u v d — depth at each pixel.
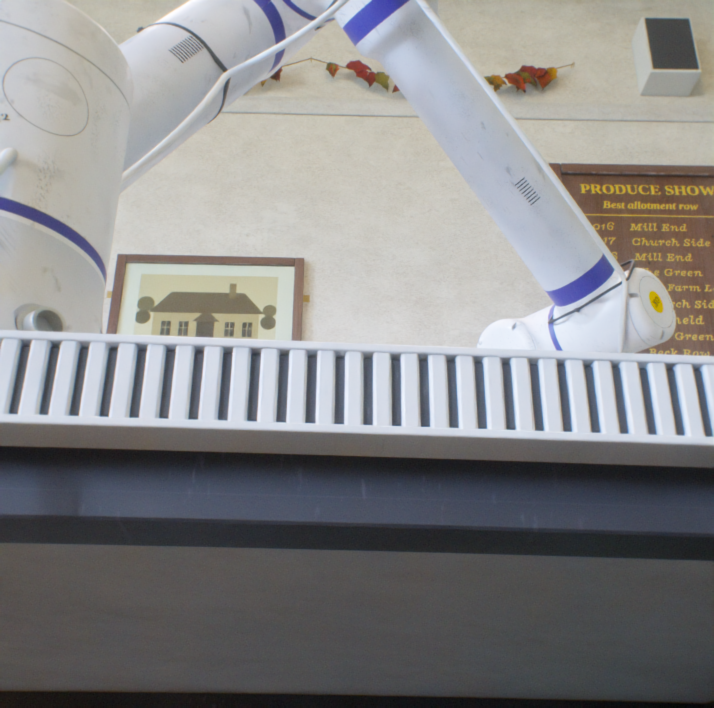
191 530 0.426
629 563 0.676
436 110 1.083
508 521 0.422
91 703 1.517
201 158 2.664
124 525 0.419
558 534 0.426
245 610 0.864
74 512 0.411
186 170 2.644
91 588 0.777
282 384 0.405
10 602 0.834
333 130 2.721
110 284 2.471
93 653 1.125
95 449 0.425
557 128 2.742
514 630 0.948
